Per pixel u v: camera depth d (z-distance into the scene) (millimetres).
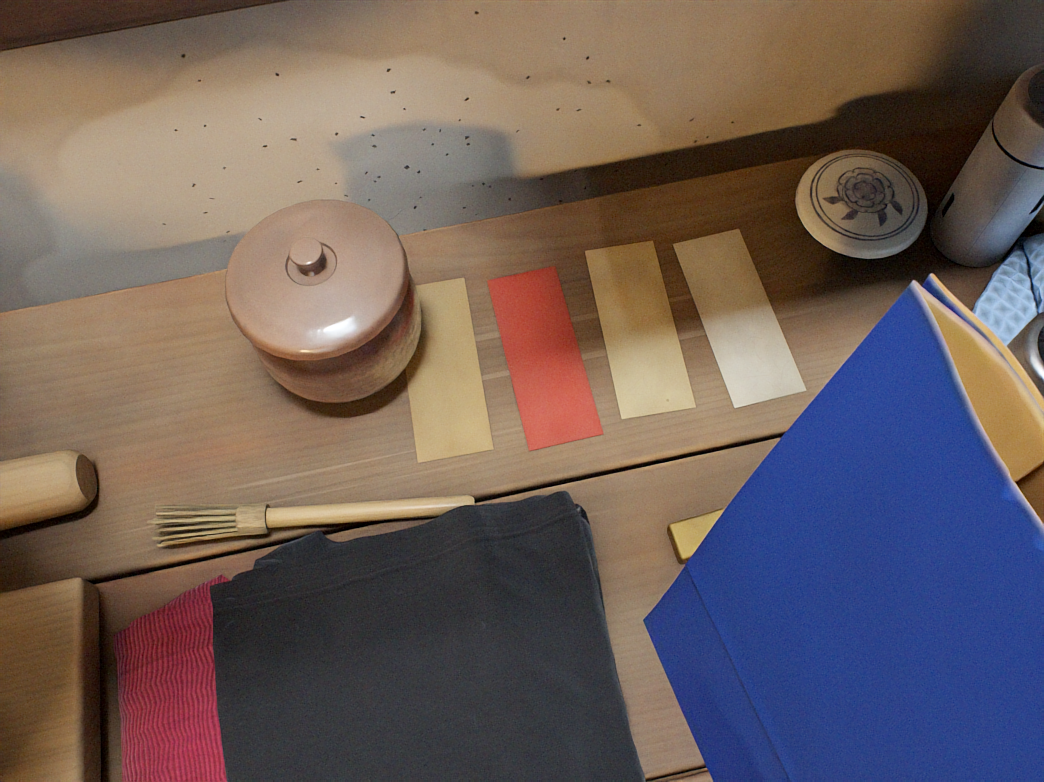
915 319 226
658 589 504
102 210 598
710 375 558
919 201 567
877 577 264
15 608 474
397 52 534
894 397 238
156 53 500
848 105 664
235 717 451
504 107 592
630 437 543
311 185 619
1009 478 202
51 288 657
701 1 548
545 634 464
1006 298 549
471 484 533
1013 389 215
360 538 509
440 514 518
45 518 518
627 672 486
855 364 252
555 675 454
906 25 603
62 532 528
